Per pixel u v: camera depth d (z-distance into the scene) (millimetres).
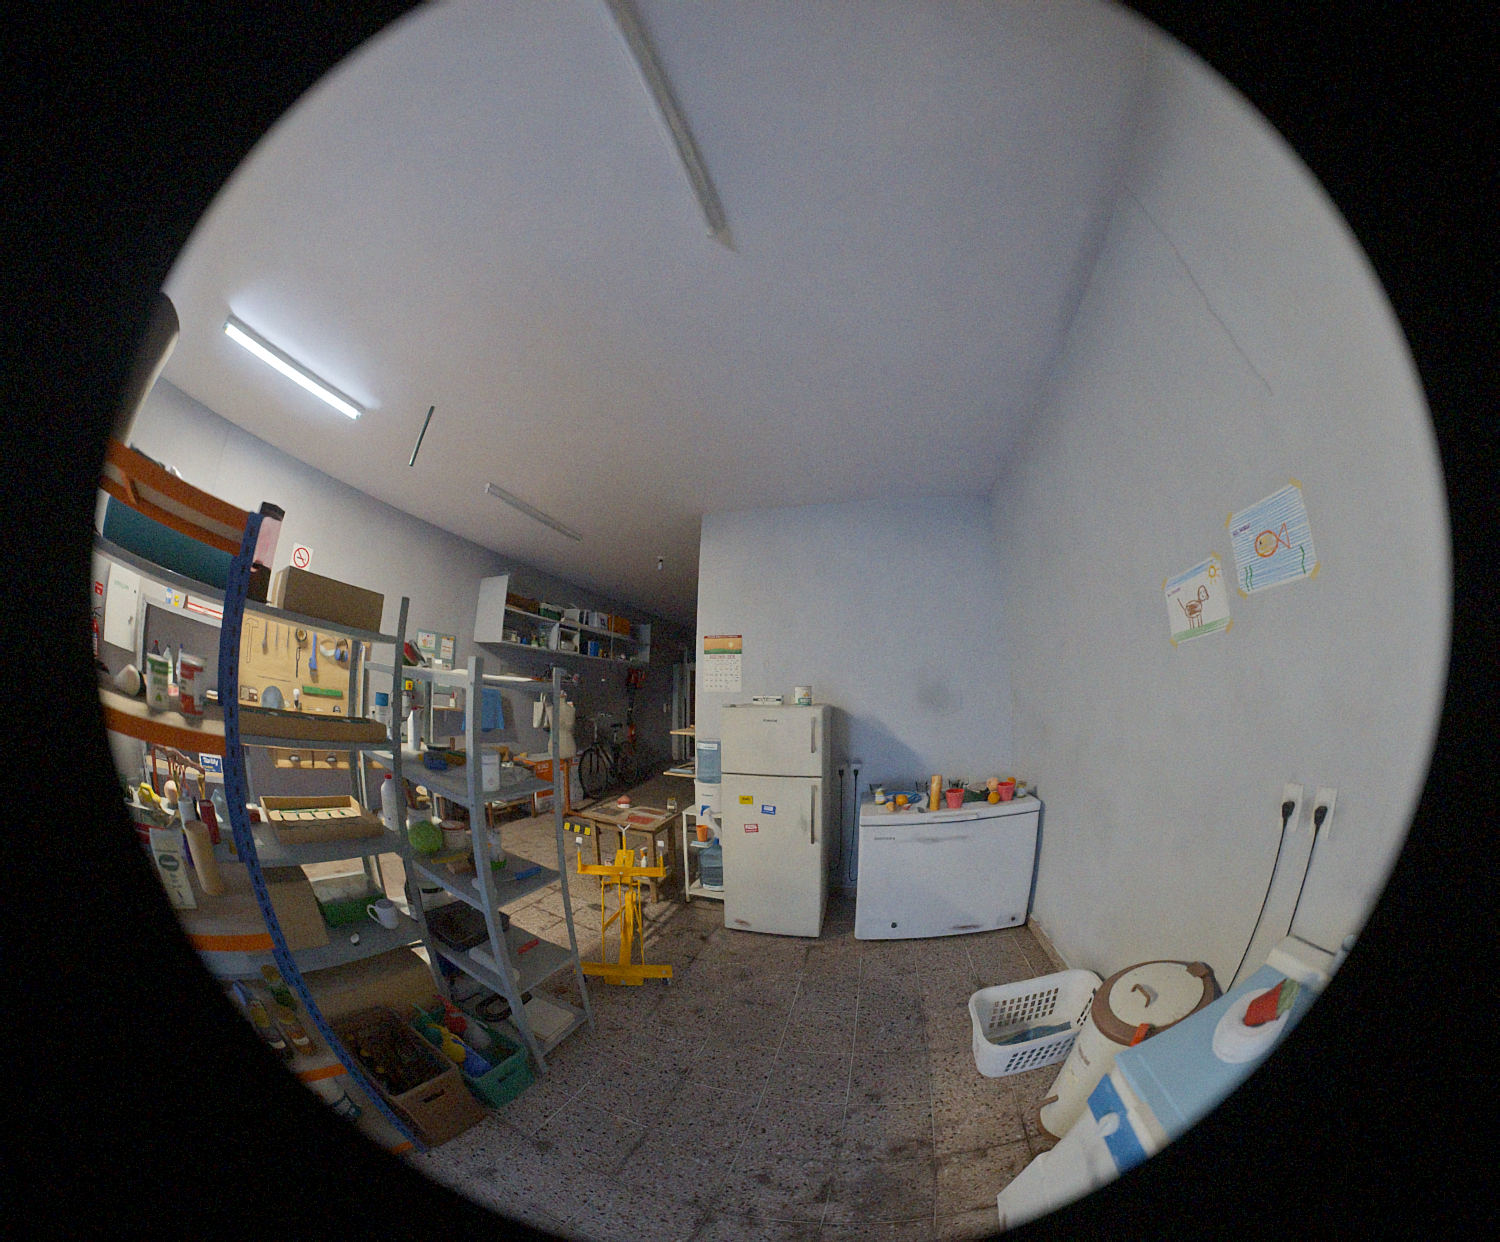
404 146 344
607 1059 783
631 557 4433
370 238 604
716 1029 1084
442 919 970
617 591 6008
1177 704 862
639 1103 576
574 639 4919
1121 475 1159
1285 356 280
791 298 1337
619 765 5472
